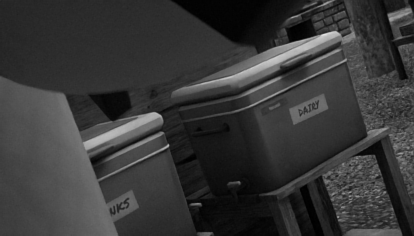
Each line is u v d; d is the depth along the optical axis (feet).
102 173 6.577
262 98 7.719
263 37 0.237
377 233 9.926
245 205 8.065
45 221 0.538
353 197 11.772
